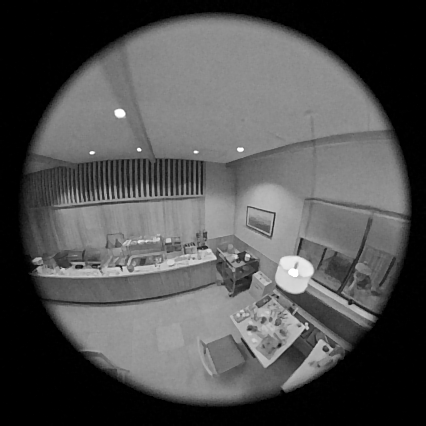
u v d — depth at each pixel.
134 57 0.190
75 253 1.236
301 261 0.837
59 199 1.181
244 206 2.722
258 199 2.269
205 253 2.462
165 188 2.237
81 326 0.715
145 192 2.071
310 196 1.285
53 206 1.103
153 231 2.289
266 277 1.945
